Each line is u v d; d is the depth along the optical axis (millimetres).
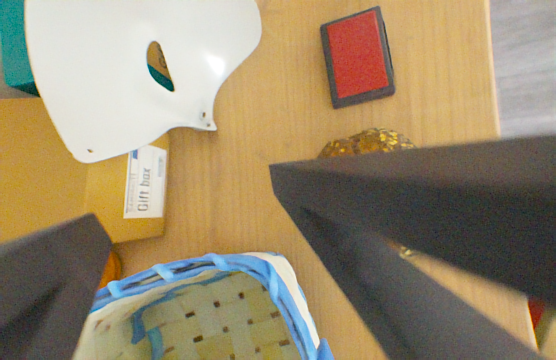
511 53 987
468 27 222
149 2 195
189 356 246
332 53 233
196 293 242
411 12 234
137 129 204
